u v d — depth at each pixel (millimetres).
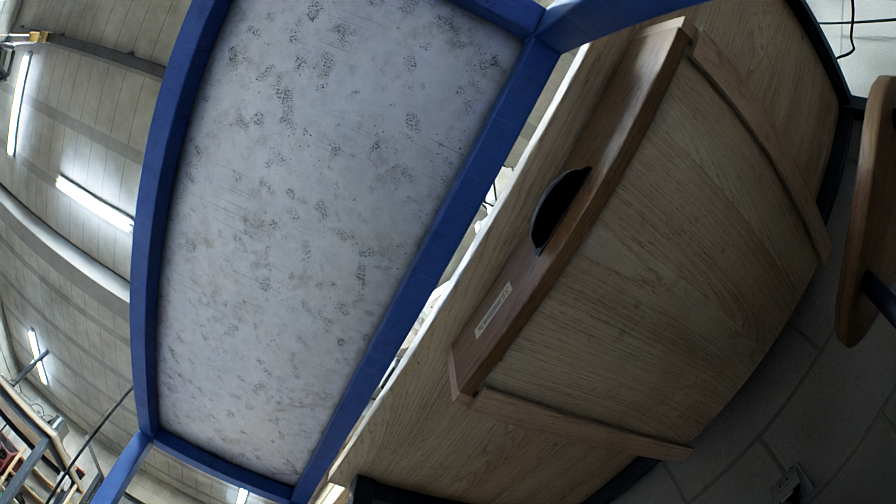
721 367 375
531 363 357
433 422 512
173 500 3886
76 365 3122
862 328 138
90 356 3027
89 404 3427
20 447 2457
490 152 347
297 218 414
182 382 531
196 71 323
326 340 483
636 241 301
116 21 1702
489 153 347
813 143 314
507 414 374
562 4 235
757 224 290
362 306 461
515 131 338
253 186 397
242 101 357
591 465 579
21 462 2242
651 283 319
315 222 416
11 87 1698
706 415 417
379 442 533
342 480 584
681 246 303
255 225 417
